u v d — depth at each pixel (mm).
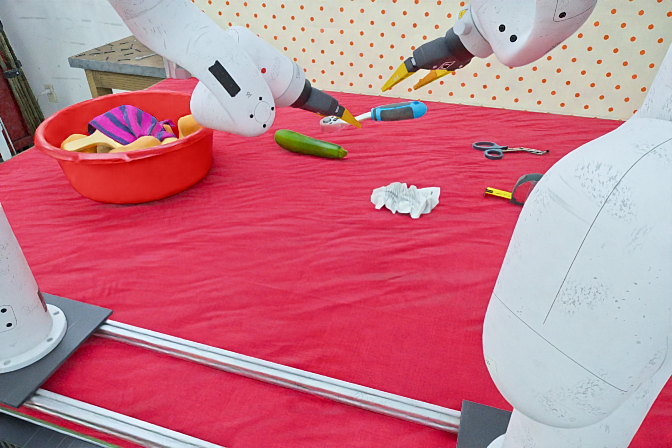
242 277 853
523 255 285
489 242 934
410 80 1555
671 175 223
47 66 2912
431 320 764
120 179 994
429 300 802
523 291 291
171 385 667
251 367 665
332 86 1647
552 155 1240
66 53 2813
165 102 1255
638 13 1277
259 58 707
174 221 1001
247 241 942
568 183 250
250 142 1317
